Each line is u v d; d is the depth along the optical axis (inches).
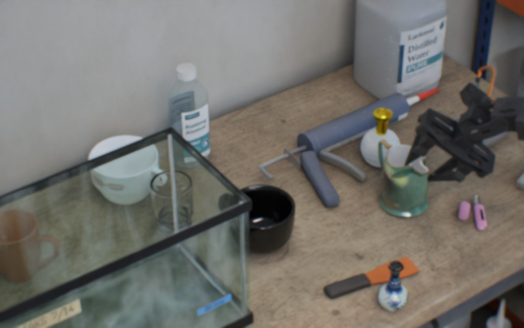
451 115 87.03
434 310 71.70
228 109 88.33
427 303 71.30
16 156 78.47
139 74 81.21
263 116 87.00
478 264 74.05
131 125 83.30
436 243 75.68
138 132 84.07
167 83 83.23
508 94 109.72
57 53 75.99
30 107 77.00
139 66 80.82
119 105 81.62
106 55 78.55
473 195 79.55
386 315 70.52
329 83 90.45
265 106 88.03
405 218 77.69
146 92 82.49
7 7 71.75
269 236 72.83
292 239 76.09
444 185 80.44
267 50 87.46
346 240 75.98
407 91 87.50
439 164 82.31
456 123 74.23
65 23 75.09
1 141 77.03
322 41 90.52
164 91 83.47
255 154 83.32
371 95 89.13
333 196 78.19
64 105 78.66
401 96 85.46
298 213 78.16
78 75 78.02
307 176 81.30
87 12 75.69
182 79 77.91
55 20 74.49
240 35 84.99
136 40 79.42
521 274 80.87
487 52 100.41
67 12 74.72
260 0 84.32
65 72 77.22
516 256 74.62
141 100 82.61
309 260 74.48
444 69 91.99
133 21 78.39
